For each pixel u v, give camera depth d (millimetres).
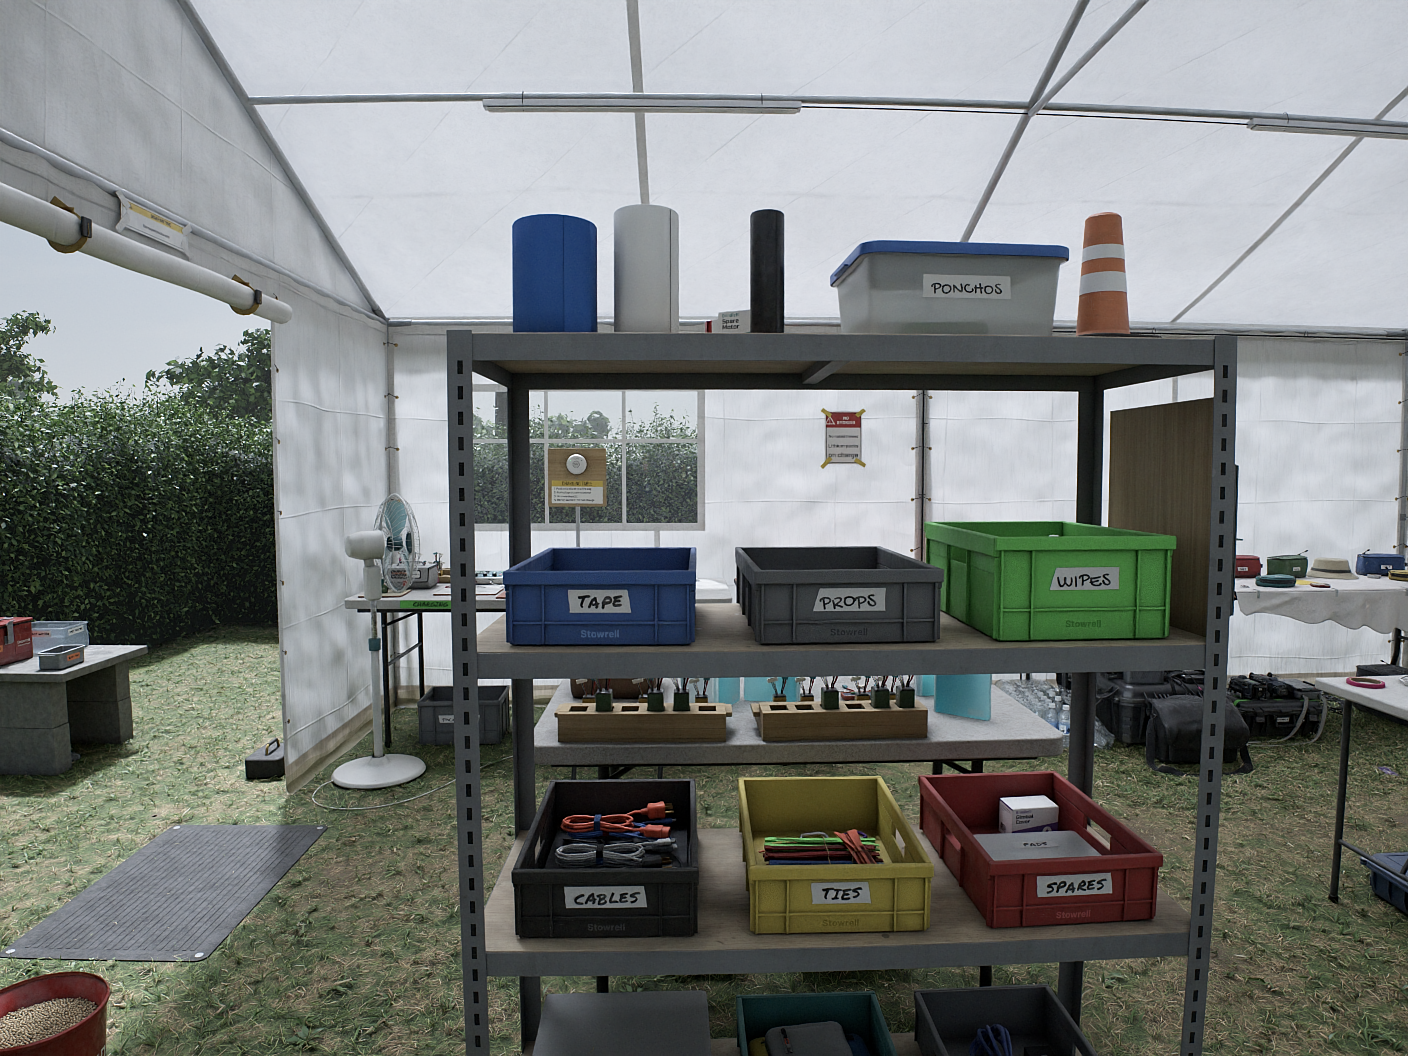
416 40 2870
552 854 1566
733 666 1270
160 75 2564
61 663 3524
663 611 1296
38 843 2822
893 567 1559
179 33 2655
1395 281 4304
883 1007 2025
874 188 3648
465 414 1234
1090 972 2149
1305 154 3409
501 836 3009
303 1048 1839
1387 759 3675
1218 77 3042
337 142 3333
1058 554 1312
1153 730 3719
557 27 2832
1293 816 3095
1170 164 3489
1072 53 2961
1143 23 2826
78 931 2292
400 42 2877
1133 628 1323
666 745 1811
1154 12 2781
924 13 2798
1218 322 4740
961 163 3510
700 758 1813
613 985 2121
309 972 2151
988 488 4720
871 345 1250
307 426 3585
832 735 1838
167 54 2595
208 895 2527
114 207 2317
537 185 3588
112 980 2078
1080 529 1616
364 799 3335
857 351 1249
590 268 1343
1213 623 1287
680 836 1647
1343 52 2900
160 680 5188
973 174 3577
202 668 5524
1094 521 1729
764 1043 1685
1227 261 4131
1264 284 4332
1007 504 4727
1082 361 1261
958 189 3668
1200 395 4733
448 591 4042
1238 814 3131
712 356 1243
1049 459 4723
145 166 2506
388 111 3188
